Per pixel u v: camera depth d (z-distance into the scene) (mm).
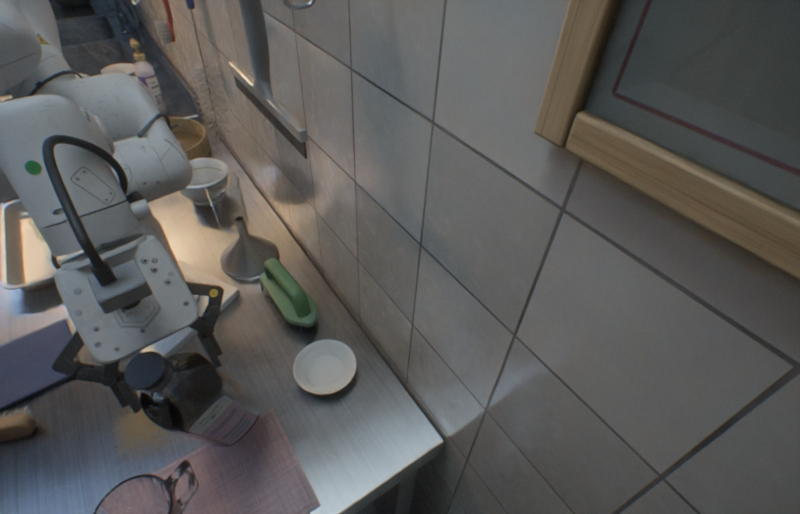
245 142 1037
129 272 350
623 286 283
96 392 685
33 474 594
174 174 635
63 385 692
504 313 405
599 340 318
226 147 1264
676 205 217
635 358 296
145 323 423
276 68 675
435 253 472
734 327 233
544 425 418
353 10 432
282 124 546
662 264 254
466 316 466
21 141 349
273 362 736
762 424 239
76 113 380
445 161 395
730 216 198
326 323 801
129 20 2049
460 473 651
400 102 422
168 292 432
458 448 621
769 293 213
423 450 638
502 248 373
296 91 640
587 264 301
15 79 490
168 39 971
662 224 245
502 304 403
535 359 391
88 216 379
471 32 312
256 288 857
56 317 788
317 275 889
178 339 743
